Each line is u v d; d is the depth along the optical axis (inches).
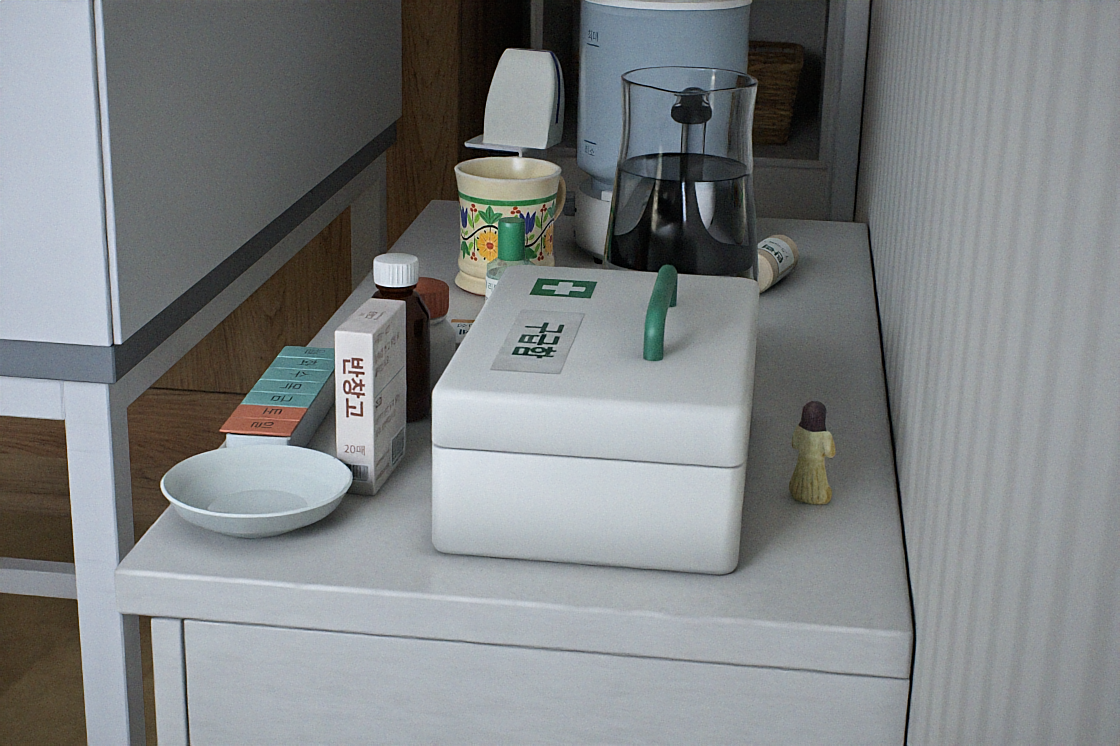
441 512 40.57
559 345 42.72
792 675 38.49
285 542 41.42
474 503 40.37
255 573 39.85
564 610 38.72
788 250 62.29
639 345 42.90
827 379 53.08
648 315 41.84
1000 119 29.04
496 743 39.99
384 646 39.59
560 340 43.08
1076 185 21.00
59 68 46.86
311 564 40.35
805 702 38.66
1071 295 20.85
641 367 41.38
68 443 51.02
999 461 26.36
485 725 39.88
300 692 40.24
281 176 63.09
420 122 102.02
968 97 34.54
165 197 51.95
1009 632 24.15
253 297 106.75
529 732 39.79
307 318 106.72
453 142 102.14
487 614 39.00
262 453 44.35
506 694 39.56
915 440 41.80
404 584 39.49
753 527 42.82
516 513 40.31
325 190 69.80
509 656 39.25
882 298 58.86
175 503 41.01
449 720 39.96
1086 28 21.02
